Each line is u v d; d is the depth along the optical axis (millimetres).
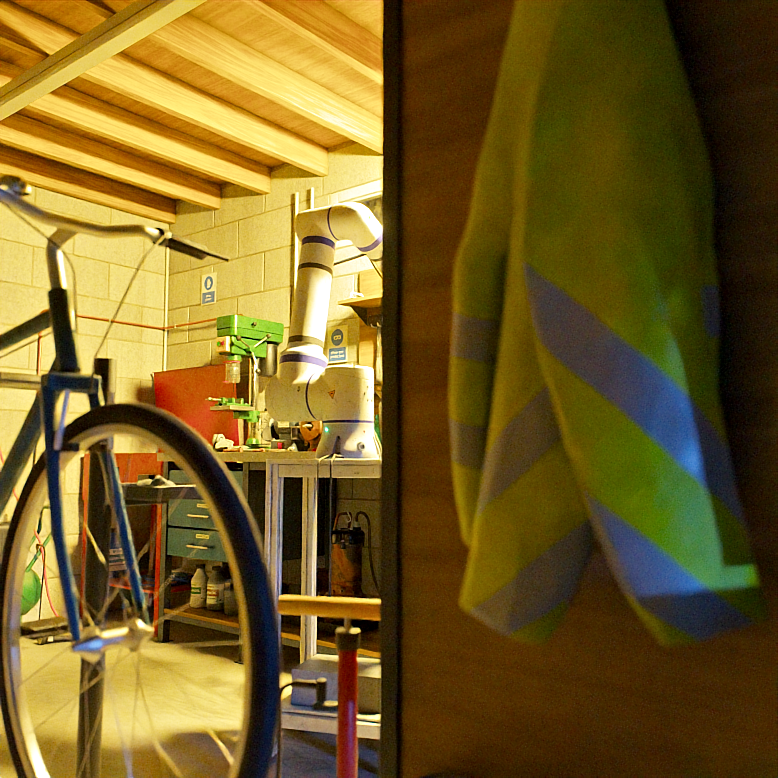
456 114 982
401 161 1035
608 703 805
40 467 1261
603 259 716
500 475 768
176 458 1039
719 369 758
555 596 730
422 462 977
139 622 1145
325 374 2383
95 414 1164
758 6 761
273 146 3752
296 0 2662
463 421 852
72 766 2225
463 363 844
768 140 746
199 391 4470
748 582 667
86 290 4466
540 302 746
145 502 1760
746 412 740
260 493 3493
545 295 744
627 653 796
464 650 919
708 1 792
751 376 739
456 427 859
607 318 704
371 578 3672
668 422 671
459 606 928
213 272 4604
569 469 728
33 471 1270
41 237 4278
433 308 984
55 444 1169
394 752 966
